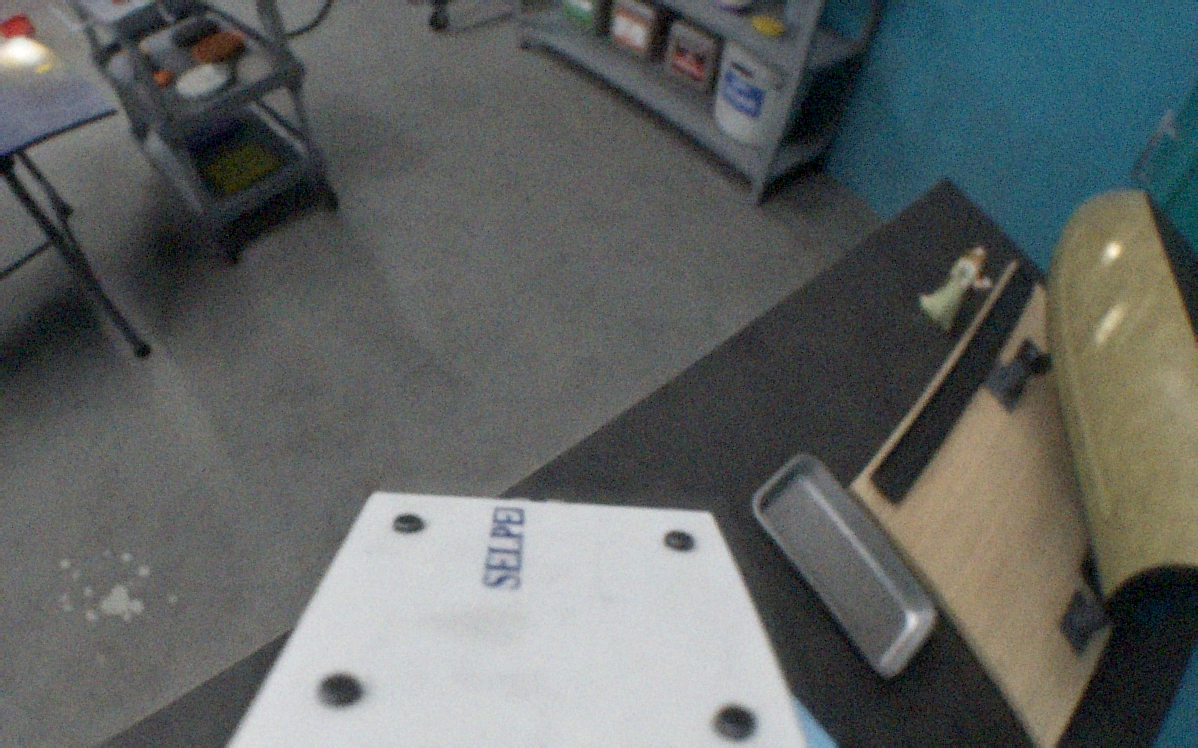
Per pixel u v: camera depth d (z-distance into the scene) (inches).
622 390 63.44
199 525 66.64
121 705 61.06
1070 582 16.78
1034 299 21.43
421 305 71.72
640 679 3.49
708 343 63.53
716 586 4.22
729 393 24.16
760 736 2.94
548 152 77.96
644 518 5.22
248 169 76.00
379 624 4.22
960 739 17.06
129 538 67.64
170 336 76.87
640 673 3.54
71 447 73.61
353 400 68.69
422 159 81.05
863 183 65.00
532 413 64.37
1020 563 17.84
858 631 19.56
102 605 65.38
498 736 3.24
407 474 64.45
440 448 64.82
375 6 100.51
